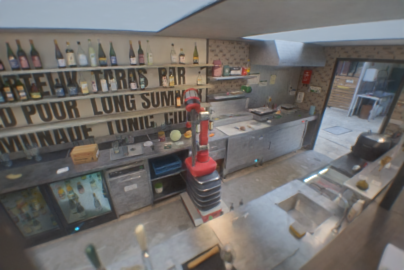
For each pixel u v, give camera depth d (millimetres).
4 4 855
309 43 3014
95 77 2133
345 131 5128
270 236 1121
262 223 1216
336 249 847
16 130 1827
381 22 1239
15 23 1298
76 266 1711
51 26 1507
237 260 983
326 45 3242
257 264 960
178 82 2673
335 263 784
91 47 2000
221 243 1085
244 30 1865
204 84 2829
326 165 1908
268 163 3546
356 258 798
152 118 2688
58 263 1727
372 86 6687
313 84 3743
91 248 520
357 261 785
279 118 3420
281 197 1468
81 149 1945
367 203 1188
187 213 2379
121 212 2272
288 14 1158
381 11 950
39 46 1771
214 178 2065
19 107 1872
